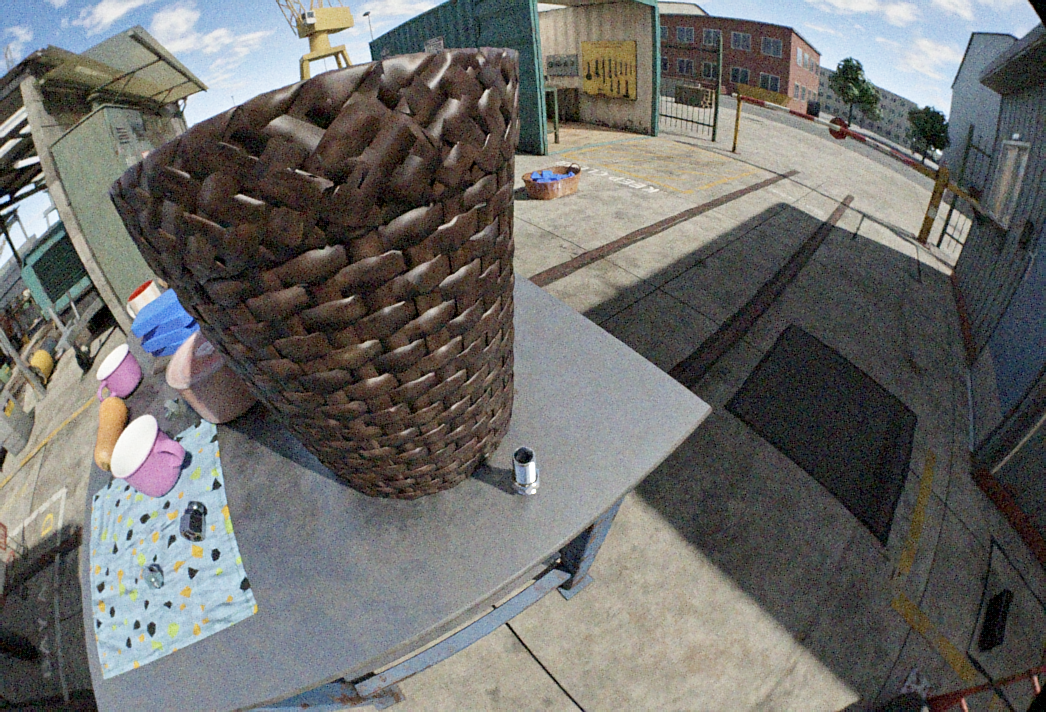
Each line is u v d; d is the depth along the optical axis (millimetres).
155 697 125
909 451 942
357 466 247
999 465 511
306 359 161
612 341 424
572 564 720
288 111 86
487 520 286
